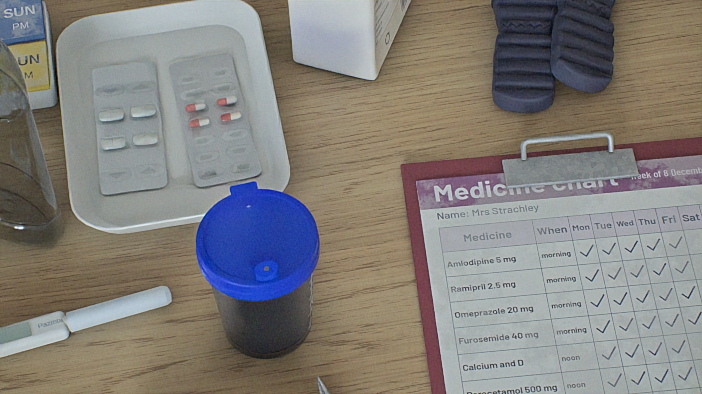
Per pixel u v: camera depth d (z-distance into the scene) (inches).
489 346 42.91
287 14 50.39
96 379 42.94
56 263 45.17
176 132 47.62
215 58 49.19
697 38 49.23
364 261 44.86
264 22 50.23
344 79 48.76
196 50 49.48
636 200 45.54
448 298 43.84
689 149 46.61
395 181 46.44
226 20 50.07
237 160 46.86
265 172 46.64
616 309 43.45
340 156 47.04
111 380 42.91
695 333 42.93
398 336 43.40
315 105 48.20
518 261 44.47
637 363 42.46
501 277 44.18
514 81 47.59
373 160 46.92
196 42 49.68
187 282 44.65
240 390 42.59
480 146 47.08
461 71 48.79
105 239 45.60
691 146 46.67
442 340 43.07
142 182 46.51
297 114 48.02
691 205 45.37
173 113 48.05
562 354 42.69
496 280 44.13
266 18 50.32
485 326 43.28
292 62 49.23
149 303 43.83
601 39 48.26
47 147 47.61
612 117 47.55
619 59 48.85
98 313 43.60
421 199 45.81
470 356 42.75
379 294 44.20
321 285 44.44
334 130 47.62
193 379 42.84
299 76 48.89
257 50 49.01
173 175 46.69
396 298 44.11
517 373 42.40
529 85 47.54
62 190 46.66
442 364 42.64
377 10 46.95
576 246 44.69
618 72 48.55
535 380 42.26
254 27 49.45
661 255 44.42
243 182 46.46
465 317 43.47
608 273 44.13
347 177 46.59
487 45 49.36
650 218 45.16
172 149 47.26
